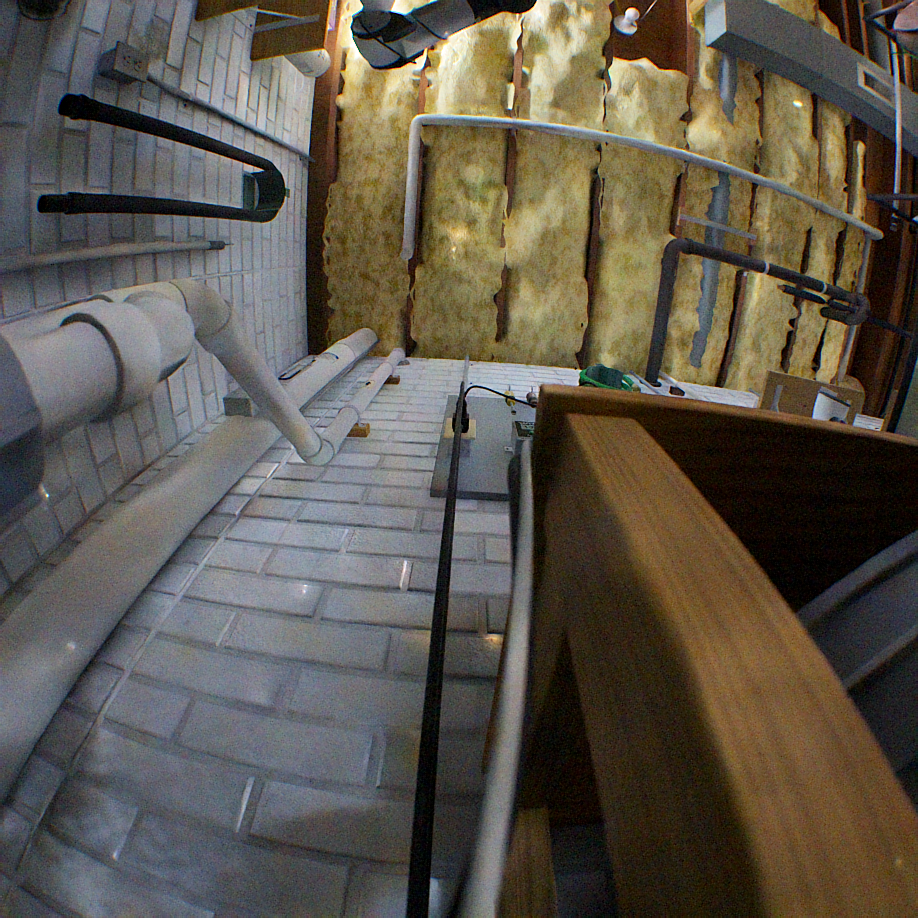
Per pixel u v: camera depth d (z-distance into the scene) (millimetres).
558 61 1347
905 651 102
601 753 103
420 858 158
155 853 232
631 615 98
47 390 101
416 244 1767
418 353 1998
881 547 241
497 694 297
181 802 288
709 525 115
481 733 424
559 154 1566
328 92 1572
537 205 1692
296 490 843
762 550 236
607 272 1826
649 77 1336
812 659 69
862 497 219
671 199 1679
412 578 642
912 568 123
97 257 568
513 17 1256
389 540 723
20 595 453
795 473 211
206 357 1097
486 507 839
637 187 1610
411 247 1728
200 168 850
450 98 1435
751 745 54
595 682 117
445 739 414
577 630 142
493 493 847
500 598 623
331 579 622
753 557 238
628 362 2001
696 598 88
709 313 1862
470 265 1808
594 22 1217
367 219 1690
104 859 206
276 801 319
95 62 373
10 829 172
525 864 232
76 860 188
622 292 1854
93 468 684
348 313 1916
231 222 1082
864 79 1015
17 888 125
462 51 1325
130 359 140
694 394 1584
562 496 182
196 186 860
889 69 1050
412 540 728
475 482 878
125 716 353
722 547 106
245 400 832
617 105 1444
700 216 1677
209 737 363
